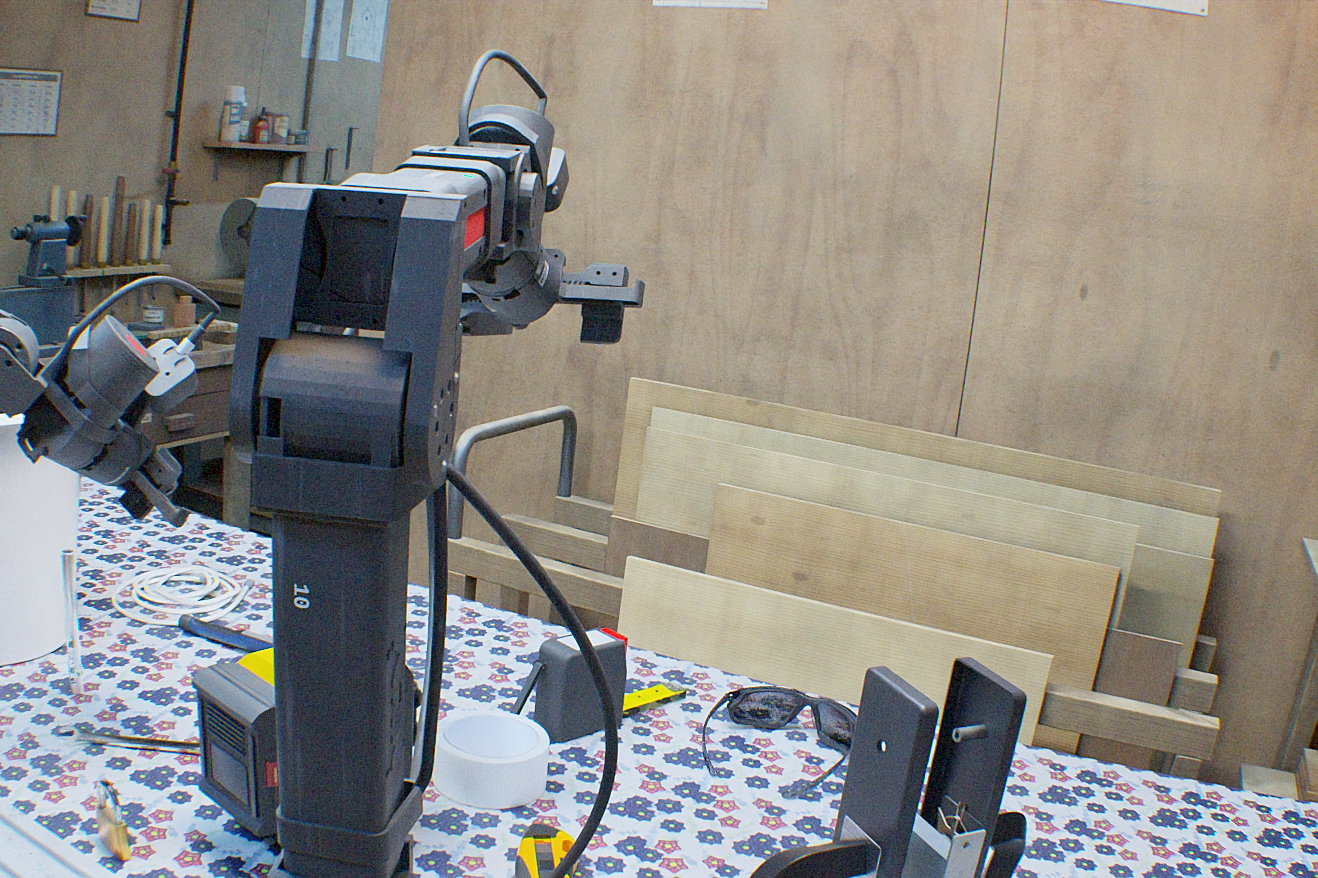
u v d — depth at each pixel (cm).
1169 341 169.4
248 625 124.8
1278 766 163.5
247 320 44.7
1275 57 154.3
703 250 200.8
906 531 165.1
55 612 108.5
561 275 83.7
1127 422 174.2
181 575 136.5
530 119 74.9
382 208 45.9
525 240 71.6
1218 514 169.5
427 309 44.6
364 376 44.7
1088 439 177.3
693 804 99.0
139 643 115.3
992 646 145.4
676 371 206.4
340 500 45.1
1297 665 166.3
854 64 184.2
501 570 177.2
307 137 421.2
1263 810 101.7
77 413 78.8
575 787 99.8
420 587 144.1
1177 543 164.4
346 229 46.4
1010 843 66.7
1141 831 97.9
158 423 310.4
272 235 44.8
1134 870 90.9
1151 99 164.4
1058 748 158.0
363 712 48.2
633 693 118.3
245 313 44.7
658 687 120.6
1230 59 157.6
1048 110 171.9
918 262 185.1
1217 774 174.3
